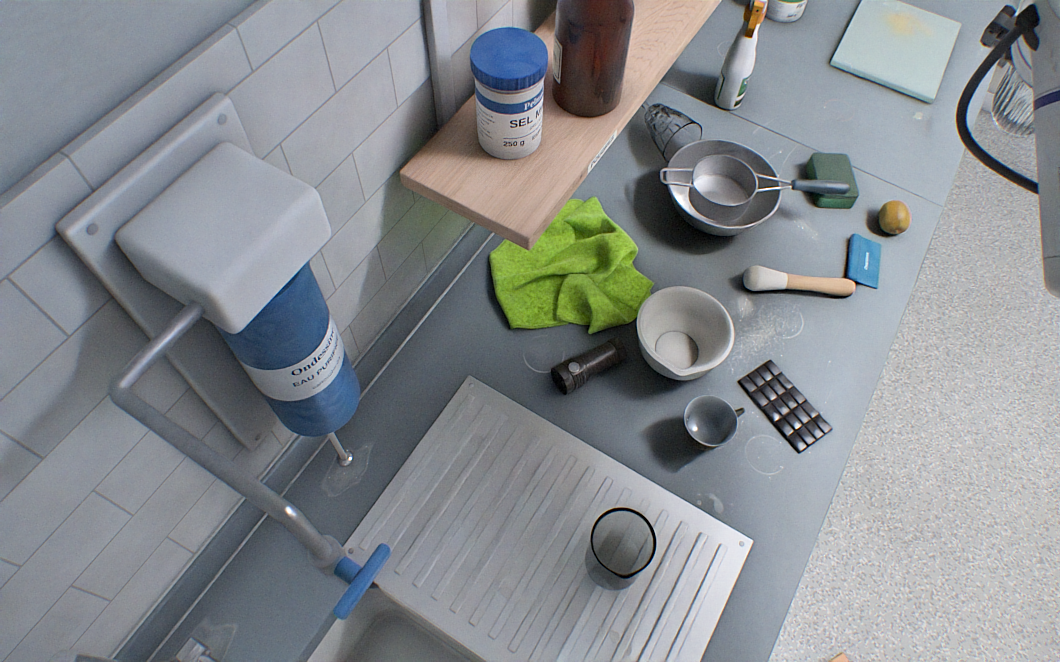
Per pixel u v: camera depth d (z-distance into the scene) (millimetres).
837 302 1068
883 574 1747
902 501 1843
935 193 1187
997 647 1667
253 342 553
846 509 1828
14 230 432
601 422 957
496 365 996
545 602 833
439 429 939
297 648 804
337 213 733
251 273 476
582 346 1015
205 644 803
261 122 576
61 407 529
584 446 934
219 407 680
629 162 1199
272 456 848
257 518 866
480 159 787
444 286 1043
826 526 1804
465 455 922
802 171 1202
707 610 834
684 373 913
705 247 1112
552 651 806
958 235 2306
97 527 628
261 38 534
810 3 1443
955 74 1346
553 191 766
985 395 2009
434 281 1003
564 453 928
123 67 458
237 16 515
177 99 493
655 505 896
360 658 990
